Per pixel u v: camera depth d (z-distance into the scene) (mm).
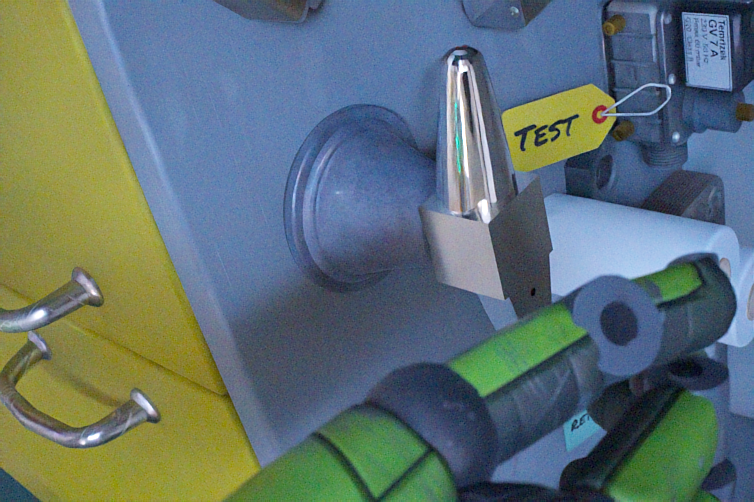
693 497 170
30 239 453
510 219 330
